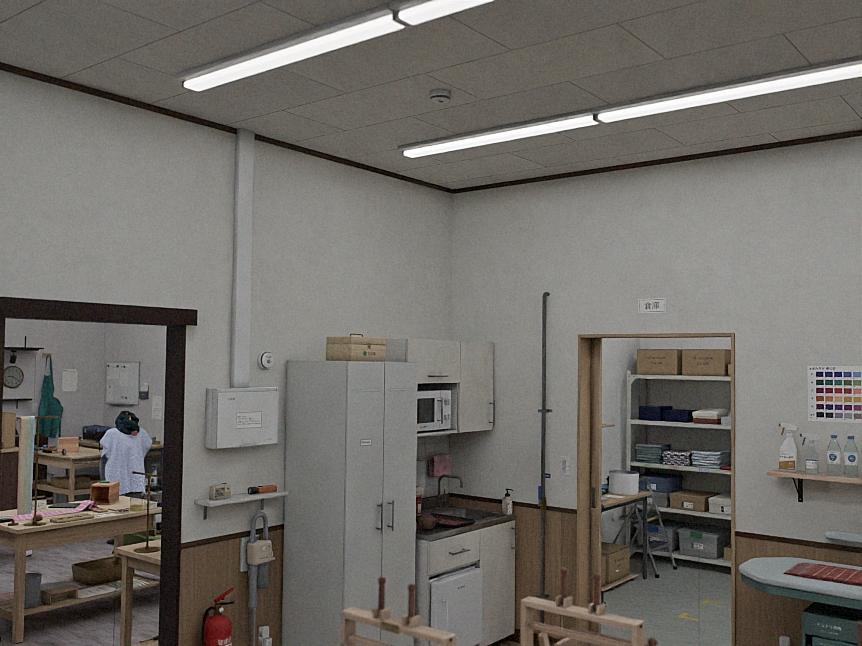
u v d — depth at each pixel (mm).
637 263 5180
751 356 4731
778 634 4582
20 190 3635
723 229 4858
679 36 3194
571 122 4206
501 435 5747
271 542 4707
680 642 5641
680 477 8128
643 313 5143
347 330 5211
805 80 3526
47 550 8086
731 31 3140
